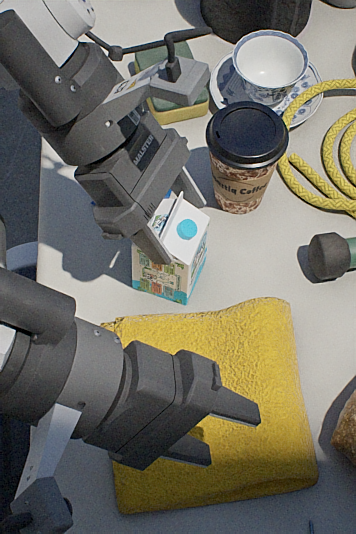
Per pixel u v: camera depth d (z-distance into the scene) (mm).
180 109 1149
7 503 1499
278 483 944
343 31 1248
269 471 919
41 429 716
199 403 767
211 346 996
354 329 1036
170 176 936
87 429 745
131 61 1214
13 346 713
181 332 1008
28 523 657
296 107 1146
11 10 783
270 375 959
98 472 951
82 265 1067
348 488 950
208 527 927
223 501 937
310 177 1123
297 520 933
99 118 855
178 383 774
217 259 1075
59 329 707
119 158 891
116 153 890
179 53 1180
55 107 812
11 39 773
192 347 999
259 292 1056
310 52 1229
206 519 931
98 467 954
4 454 1541
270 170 1037
